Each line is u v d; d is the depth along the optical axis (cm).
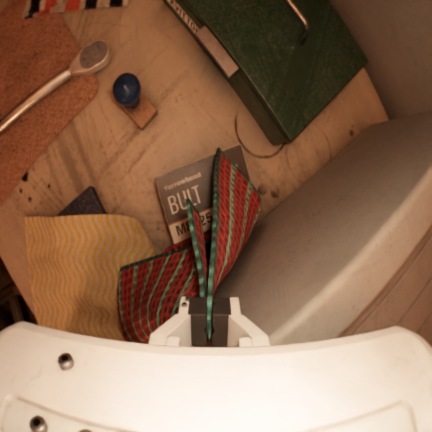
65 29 29.7
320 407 7.1
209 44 26.9
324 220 22.3
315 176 34.0
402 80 30.7
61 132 31.5
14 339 8.8
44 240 31.8
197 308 13.7
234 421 7.0
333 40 28.2
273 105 28.1
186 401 7.6
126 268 30.4
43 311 33.1
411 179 16.5
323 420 6.6
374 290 15.2
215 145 34.0
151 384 8.1
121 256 32.0
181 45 32.3
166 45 32.1
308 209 26.8
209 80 33.2
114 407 7.1
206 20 26.4
